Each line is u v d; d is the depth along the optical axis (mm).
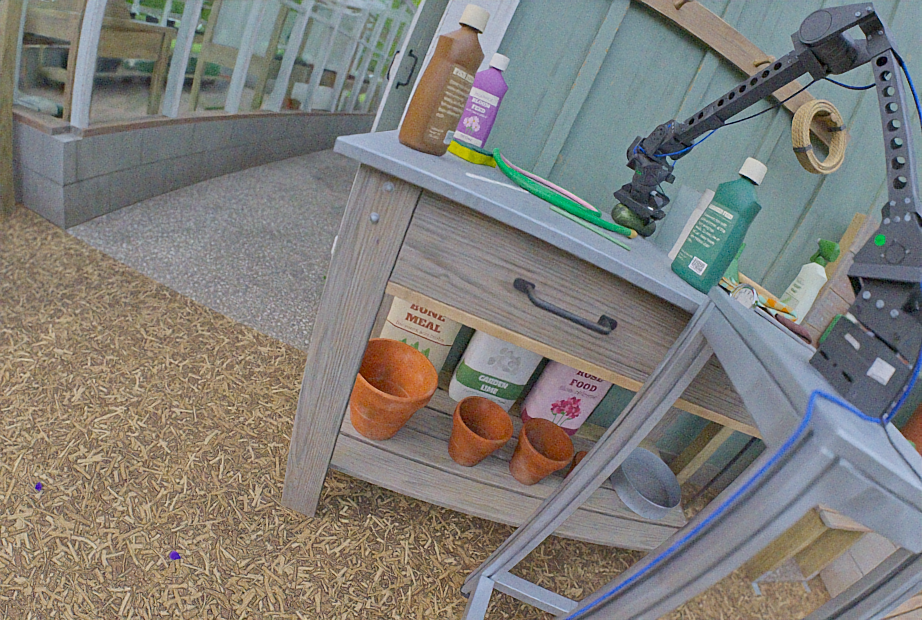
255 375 1128
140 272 1232
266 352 1234
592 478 582
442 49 501
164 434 806
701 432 1336
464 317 564
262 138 2635
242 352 1181
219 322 1240
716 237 558
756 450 1440
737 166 971
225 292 1388
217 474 801
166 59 1485
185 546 620
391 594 743
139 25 1203
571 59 896
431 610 742
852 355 280
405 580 787
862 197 949
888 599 190
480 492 879
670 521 1006
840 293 957
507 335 573
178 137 1719
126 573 502
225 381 1050
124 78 3569
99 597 433
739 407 614
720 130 933
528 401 1182
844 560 1113
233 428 934
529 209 511
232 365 1115
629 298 535
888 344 260
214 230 1722
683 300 495
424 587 788
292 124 3009
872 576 221
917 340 234
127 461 693
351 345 595
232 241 1713
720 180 995
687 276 599
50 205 1122
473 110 838
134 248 1322
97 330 926
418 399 805
